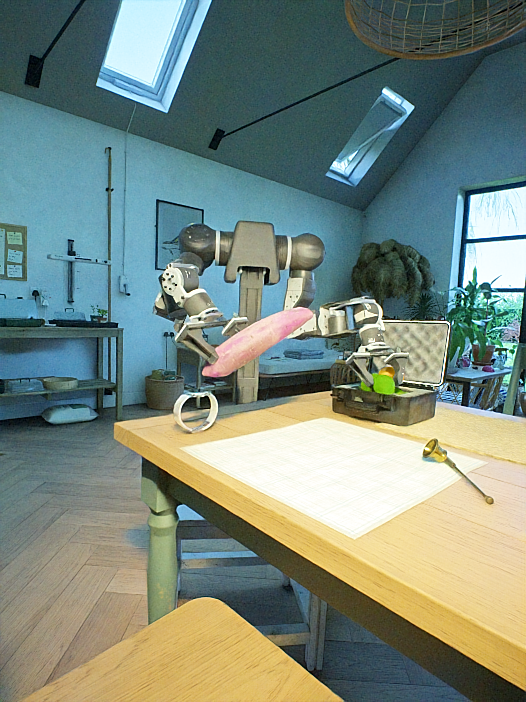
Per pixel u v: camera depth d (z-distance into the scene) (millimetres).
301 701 580
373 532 484
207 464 673
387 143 5546
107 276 3923
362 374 992
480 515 538
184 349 4357
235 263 1126
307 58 4109
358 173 5900
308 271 1178
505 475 682
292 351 4931
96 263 3563
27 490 2187
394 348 1159
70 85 3381
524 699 375
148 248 4169
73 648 1194
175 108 3922
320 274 5967
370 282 5461
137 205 4043
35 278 3512
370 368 1194
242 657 651
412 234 5917
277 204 5268
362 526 493
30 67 3153
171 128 4060
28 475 2378
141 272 4147
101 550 1688
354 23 872
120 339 3559
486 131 5135
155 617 887
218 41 3621
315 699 584
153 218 4170
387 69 4622
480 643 342
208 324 810
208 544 1773
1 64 3064
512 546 465
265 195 5119
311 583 567
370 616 498
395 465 705
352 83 4567
